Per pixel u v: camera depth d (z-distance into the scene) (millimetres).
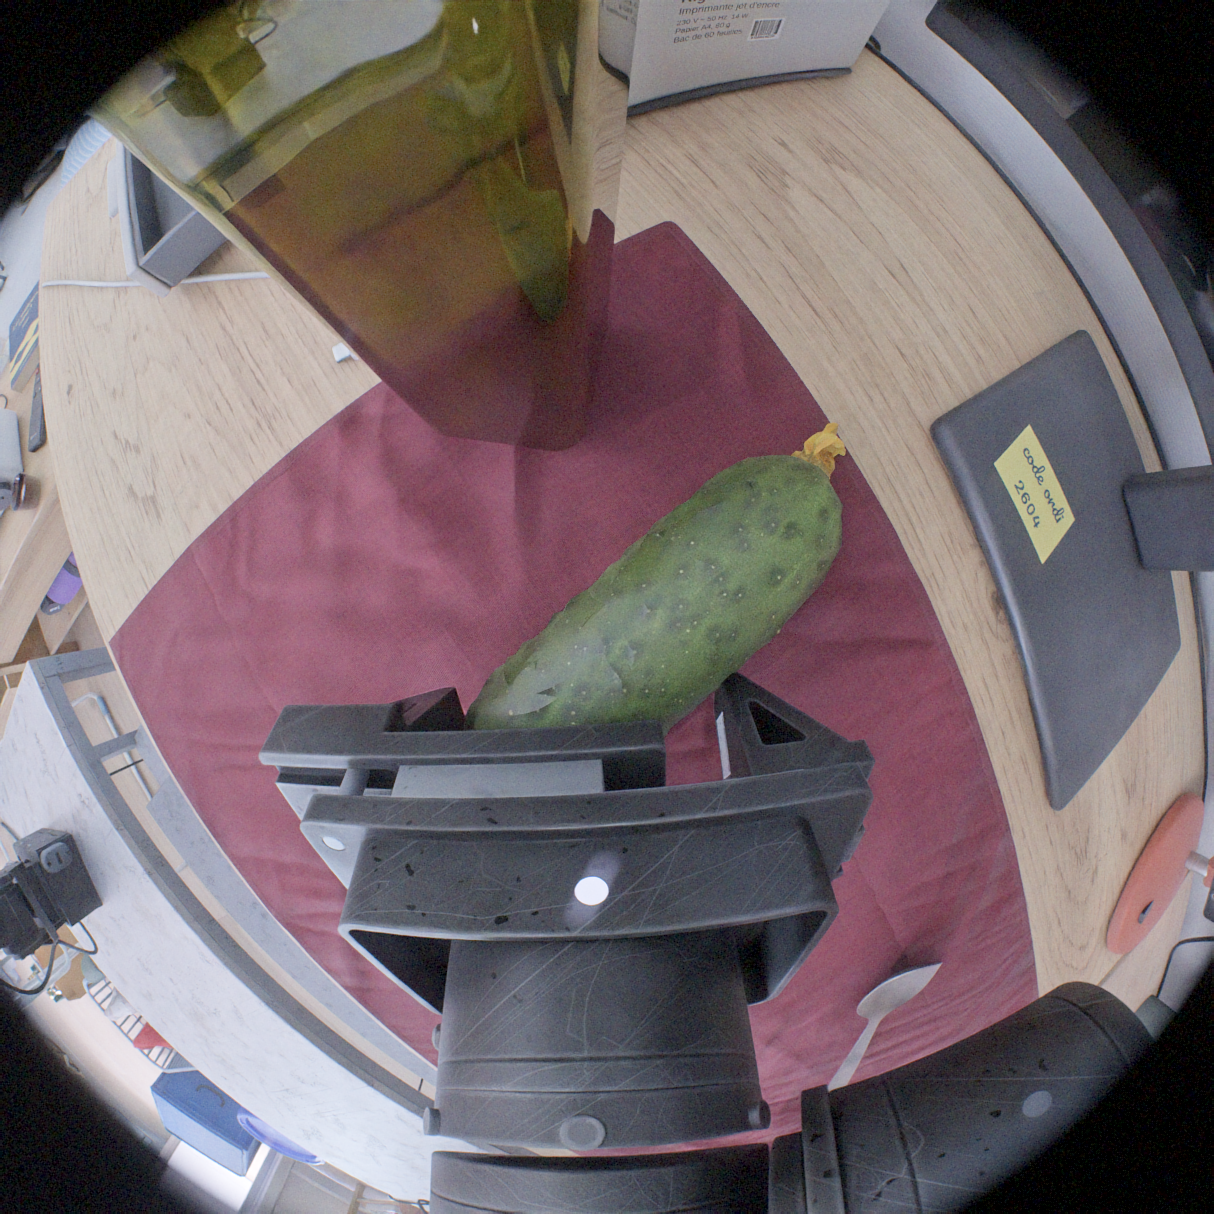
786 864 75
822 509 139
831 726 185
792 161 173
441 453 176
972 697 188
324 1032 378
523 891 75
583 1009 59
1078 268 184
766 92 170
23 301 419
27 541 472
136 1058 980
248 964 371
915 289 178
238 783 180
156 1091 651
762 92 170
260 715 179
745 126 171
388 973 82
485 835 82
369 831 82
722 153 172
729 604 132
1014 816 193
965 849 192
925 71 162
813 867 74
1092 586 174
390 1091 367
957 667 186
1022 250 178
